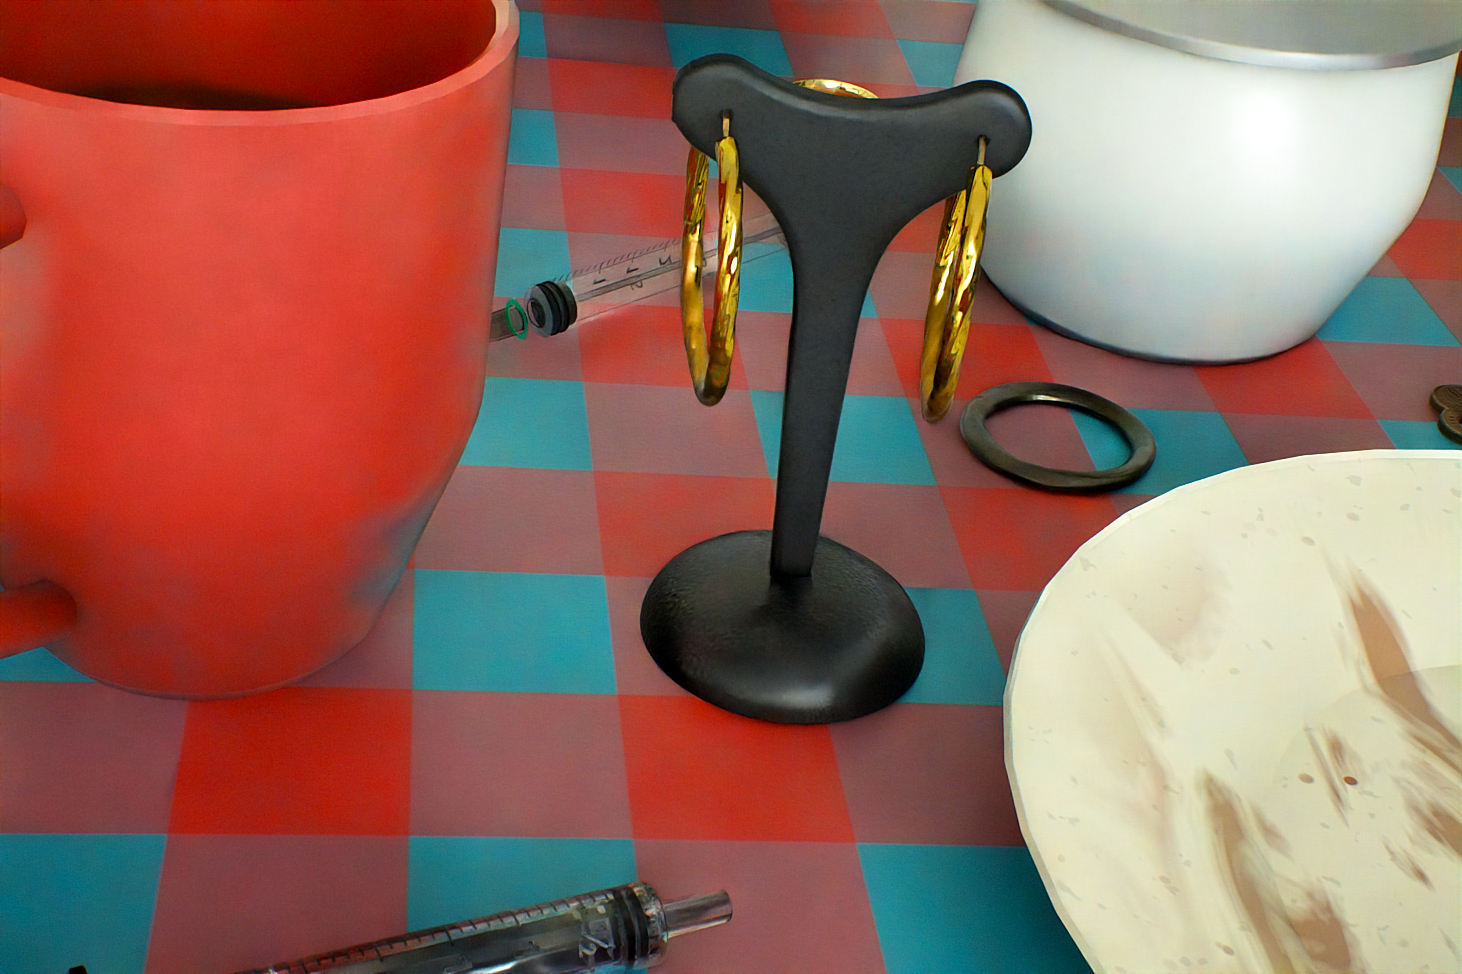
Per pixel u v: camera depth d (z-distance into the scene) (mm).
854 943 277
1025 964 277
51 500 269
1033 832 269
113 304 252
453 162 263
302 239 252
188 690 297
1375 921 284
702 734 308
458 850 282
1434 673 333
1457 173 520
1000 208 416
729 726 310
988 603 345
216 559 274
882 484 371
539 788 294
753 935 275
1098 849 271
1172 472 386
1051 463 384
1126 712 298
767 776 302
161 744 293
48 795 282
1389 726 320
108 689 301
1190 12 379
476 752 299
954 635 336
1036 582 351
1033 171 402
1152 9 381
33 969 257
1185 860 275
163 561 274
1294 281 404
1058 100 395
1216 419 405
